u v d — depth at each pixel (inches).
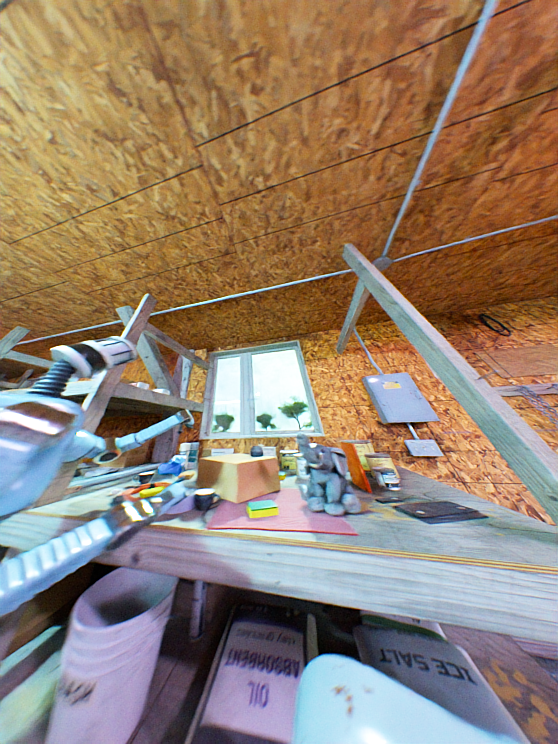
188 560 15.92
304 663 17.85
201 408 66.48
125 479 37.42
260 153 26.96
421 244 41.09
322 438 52.36
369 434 49.95
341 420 53.85
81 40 18.92
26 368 105.95
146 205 32.63
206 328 71.30
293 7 17.73
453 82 21.85
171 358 90.63
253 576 14.36
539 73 21.46
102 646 16.61
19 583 9.49
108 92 21.82
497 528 15.57
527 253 44.09
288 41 19.27
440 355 21.34
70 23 18.13
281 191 31.29
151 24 18.28
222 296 54.87
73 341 77.89
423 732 7.40
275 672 17.10
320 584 13.26
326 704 8.56
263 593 29.57
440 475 41.67
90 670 16.03
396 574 12.66
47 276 46.33
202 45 19.34
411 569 12.62
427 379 54.33
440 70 21.09
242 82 21.45
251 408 67.81
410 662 17.53
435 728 7.44
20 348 82.50
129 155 26.76
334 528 16.22
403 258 43.50
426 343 23.08
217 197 31.83
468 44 19.70
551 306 57.45
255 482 25.33
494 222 37.10
